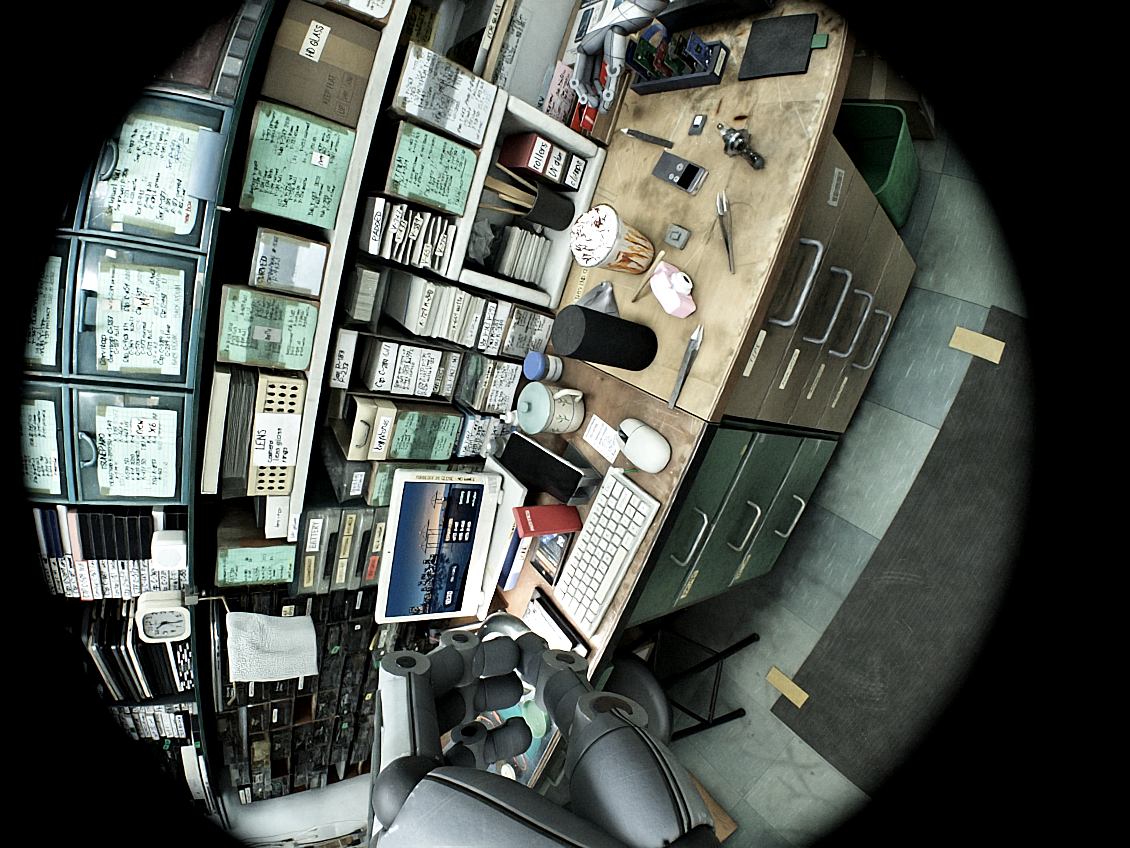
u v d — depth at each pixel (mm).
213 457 637
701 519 786
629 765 94
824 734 1060
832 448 1050
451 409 876
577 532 809
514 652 170
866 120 896
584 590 762
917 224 979
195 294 559
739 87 594
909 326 998
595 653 754
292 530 772
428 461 880
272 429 678
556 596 826
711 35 630
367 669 1088
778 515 1014
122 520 625
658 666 1512
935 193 937
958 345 907
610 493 733
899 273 865
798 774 1095
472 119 651
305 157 564
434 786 91
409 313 774
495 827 80
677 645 1461
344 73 550
